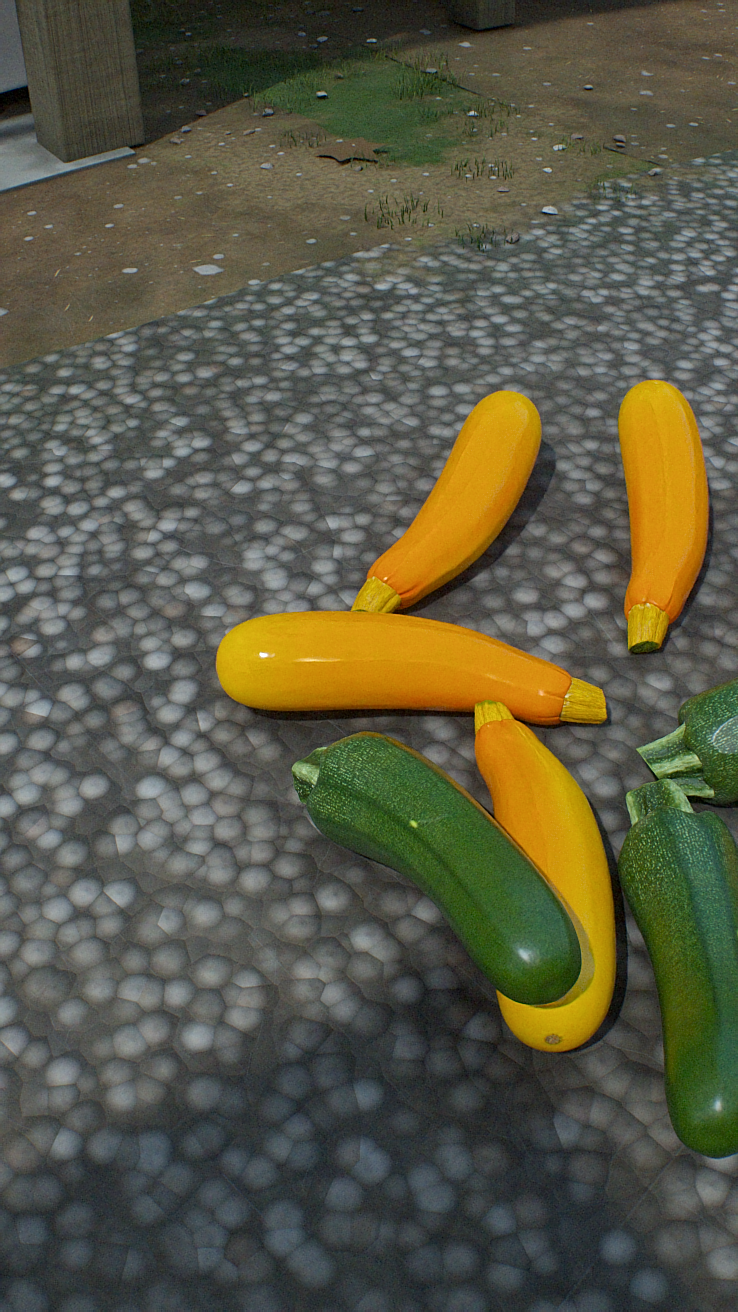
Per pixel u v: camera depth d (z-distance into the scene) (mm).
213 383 851
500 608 667
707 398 821
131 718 613
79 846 554
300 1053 474
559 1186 429
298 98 1316
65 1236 417
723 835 493
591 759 585
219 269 988
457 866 450
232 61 1438
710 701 541
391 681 583
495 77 1347
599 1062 467
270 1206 427
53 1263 409
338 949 510
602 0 1624
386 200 1069
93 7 1103
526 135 1200
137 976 502
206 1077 467
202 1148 444
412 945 511
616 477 755
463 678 584
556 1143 442
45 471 778
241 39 1502
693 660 633
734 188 1097
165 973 503
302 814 565
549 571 689
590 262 979
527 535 714
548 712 584
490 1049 473
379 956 507
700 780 545
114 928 520
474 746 570
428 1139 445
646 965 499
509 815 514
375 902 528
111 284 976
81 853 551
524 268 972
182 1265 410
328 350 880
